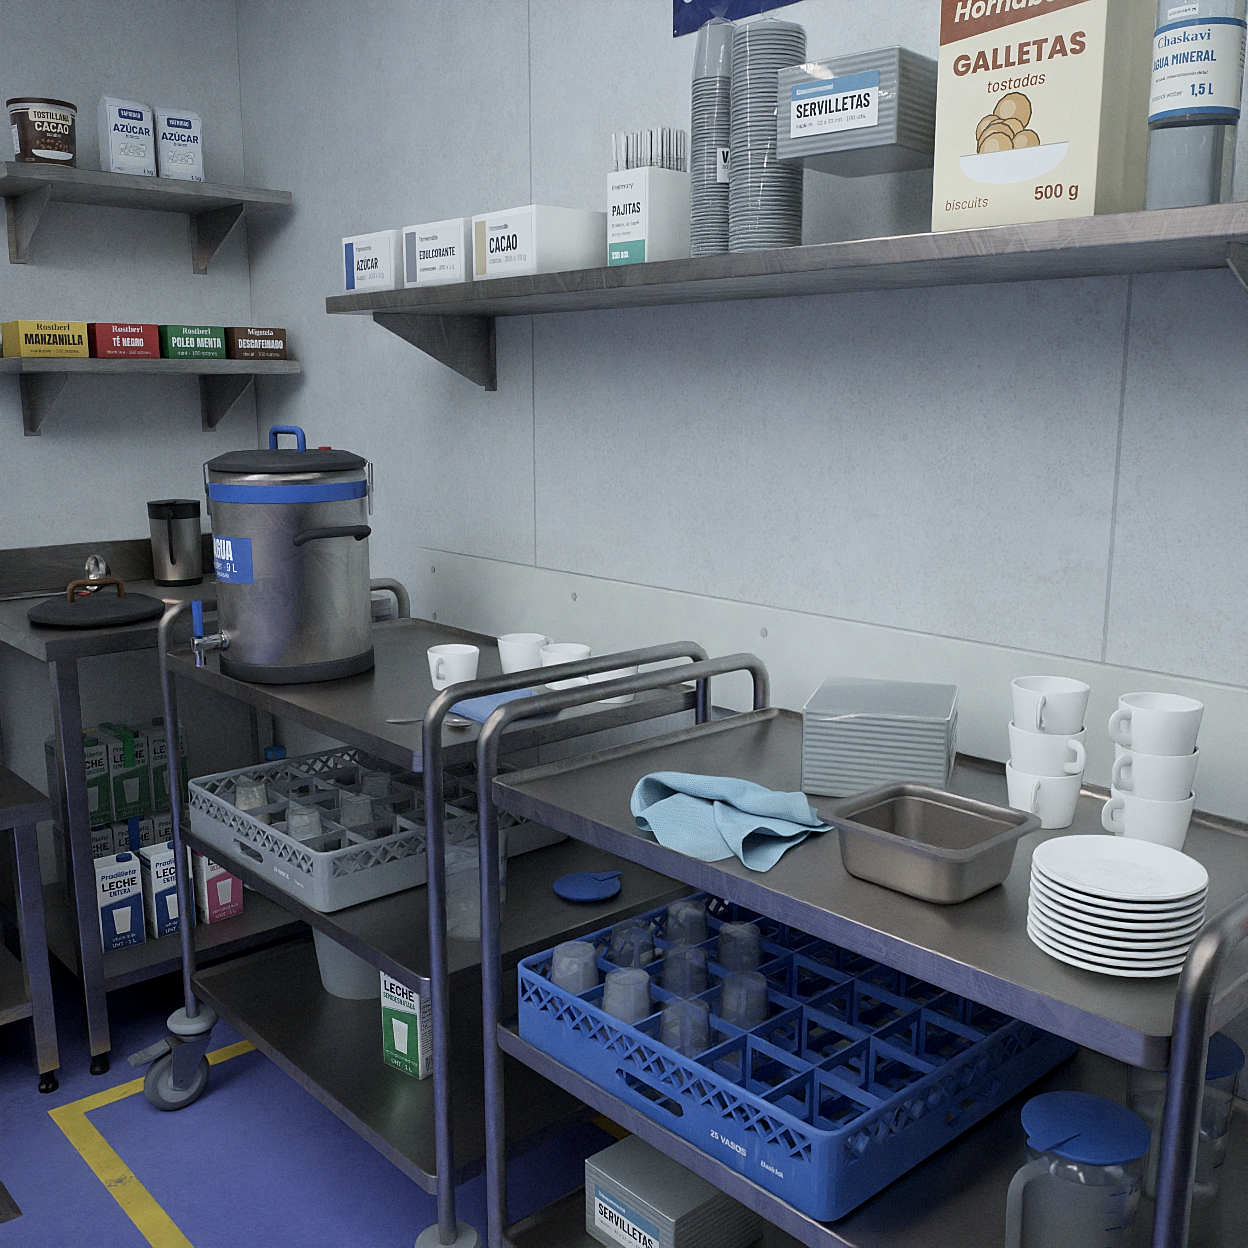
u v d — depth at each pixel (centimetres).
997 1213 121.7
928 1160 130.2
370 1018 219.9
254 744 323.7
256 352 287.4
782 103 150.7
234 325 310.3
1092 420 152.5
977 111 133.5
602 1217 160.3
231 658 206.0
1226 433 140.8
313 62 275.9
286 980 233.9
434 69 243.0
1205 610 145.2
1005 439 161.6
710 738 172.3
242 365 282.1
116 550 295.3
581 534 227.8
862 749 144.9
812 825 135.7
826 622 185.2
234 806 210.5
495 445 243.8
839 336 179.2
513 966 176.8
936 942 108.8
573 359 223.2
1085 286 151.0
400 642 237.0
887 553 177.8
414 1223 204.8
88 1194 211.7
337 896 191.4
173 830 228.5
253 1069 251.3
